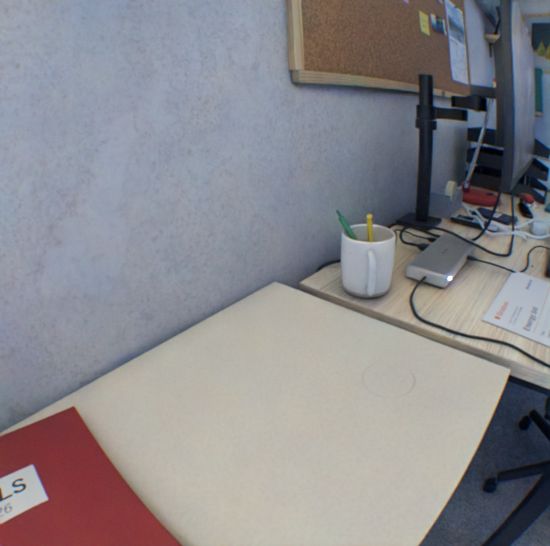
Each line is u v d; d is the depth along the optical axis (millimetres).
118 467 300
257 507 270
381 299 564
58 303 367
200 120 447
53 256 349
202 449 328
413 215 902
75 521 214
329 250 757
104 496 248
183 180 456
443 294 566
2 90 244
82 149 341
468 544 727
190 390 404
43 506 218
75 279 378
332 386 403
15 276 316
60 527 204
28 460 259
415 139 947
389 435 333
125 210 406
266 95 516
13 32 232
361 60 651
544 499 435
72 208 353
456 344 462
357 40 624
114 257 411
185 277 502
